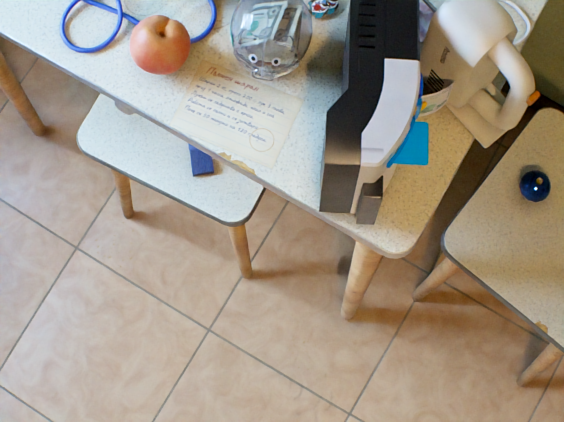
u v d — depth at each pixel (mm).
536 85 1981
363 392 1892
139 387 1900
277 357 1913
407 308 1937
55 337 1929
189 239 1982
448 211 1991
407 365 1905
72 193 2013
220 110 1252
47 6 1301
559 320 1472
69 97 2073
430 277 1775
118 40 1283
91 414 1885
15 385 1902
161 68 1221
